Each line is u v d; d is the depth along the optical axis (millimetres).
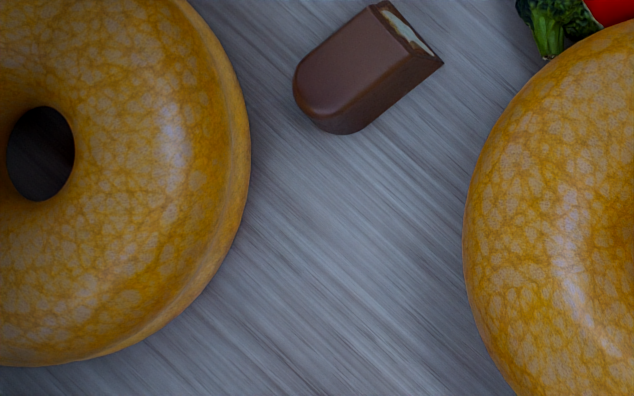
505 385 318
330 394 325
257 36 327
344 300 324
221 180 298
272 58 327
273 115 327
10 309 295
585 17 297
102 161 292
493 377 318
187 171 292
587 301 275
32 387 337
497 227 278
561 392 276
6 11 295
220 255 312
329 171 325
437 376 320
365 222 323
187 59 294
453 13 320
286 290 326
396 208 322
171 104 291
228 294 329
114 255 291
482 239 280
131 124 290
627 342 274
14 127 338
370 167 323
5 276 295
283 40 326
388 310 322
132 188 290
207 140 294
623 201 279
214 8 329
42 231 297
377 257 323
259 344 328
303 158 326
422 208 321
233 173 306
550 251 275
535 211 275
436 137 320
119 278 292
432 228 320
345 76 306
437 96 320
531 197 275
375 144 323
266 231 327
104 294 293
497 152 281
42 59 296
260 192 327
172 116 291
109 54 291
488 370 318
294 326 326
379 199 323
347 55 306
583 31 300
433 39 320
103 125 292
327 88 307
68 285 293
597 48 278
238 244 328
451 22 320
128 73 290
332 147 324
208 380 330
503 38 318
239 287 328
